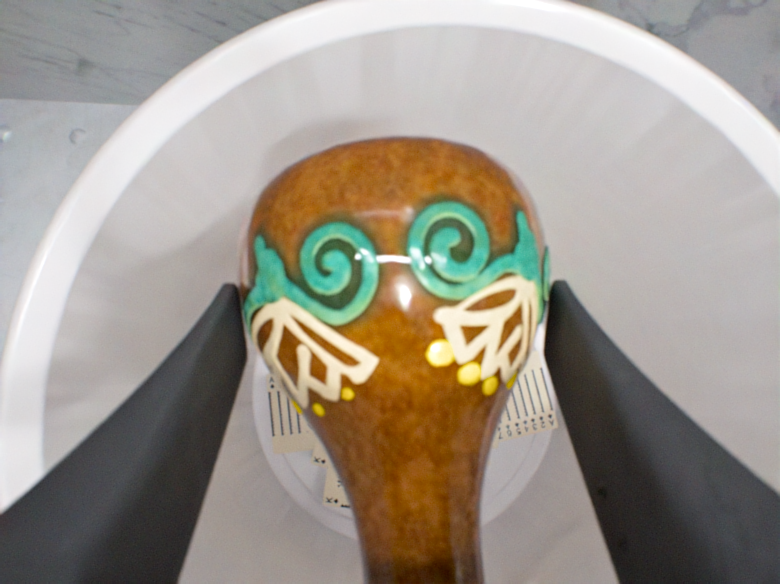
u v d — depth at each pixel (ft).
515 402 1.482
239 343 0.465
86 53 1.304
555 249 1.244
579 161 0.949
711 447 0.298
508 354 0.421
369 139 0.417
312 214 0.396
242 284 0.445
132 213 0.720
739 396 0.884
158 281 0.860
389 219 0.384
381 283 0.381
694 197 0.835
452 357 0.394
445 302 0.386
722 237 0.834
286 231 0.402
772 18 1.112
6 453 0.627
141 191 0.711
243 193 0.930
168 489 0.318
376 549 0.412
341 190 0.393
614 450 0.333
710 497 0.269
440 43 0.756
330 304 0.389
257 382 1.492
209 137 0.749
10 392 0.634
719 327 0.908
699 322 0.950
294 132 0.870
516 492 1.496
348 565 1.298
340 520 1.467
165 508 0.314
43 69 1.381
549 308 0.469
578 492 1.268
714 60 1.261
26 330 0.644
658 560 0.279
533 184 1.083
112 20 1.176
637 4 1.079
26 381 0.642
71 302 0.675
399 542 0.404
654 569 0.283
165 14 1.151
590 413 0.373
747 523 0.257
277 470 1.472
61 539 0.252
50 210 1.517
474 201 0.399
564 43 0.729
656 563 0.281
